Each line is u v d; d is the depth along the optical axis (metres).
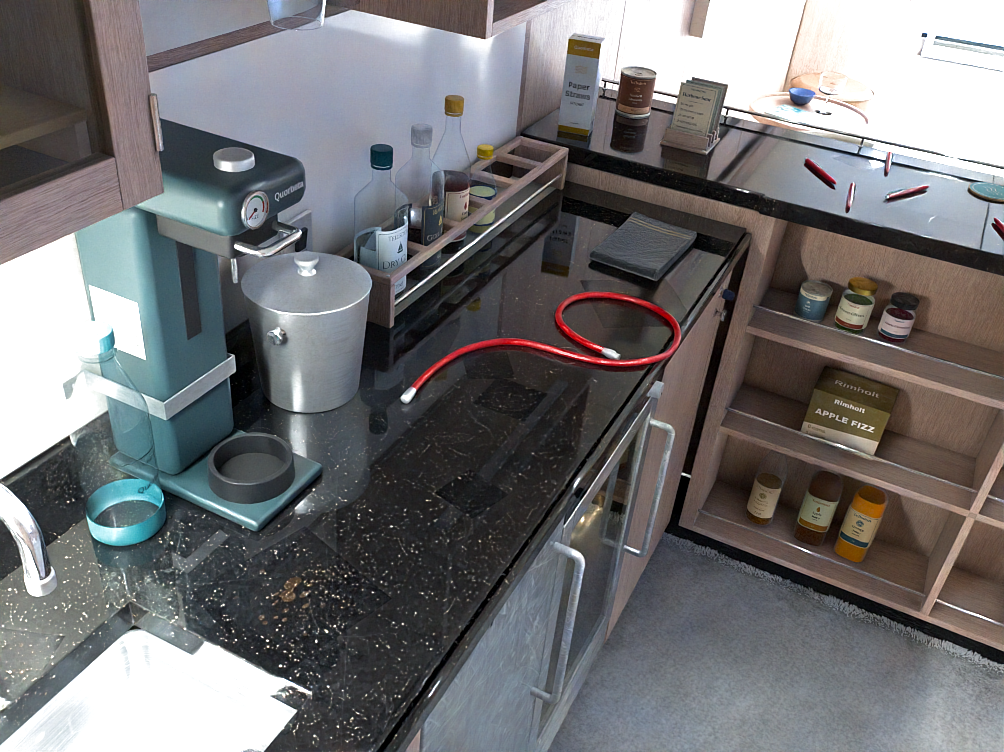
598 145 2.101
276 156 0.986
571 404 1.412
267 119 1.311
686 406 2.083
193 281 1.086
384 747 0.924
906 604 2.270
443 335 1.543
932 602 2.222
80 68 0.736
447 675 1.001
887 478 2.139
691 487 2.382
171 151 0.974
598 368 1.499
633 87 2.245
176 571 1.079
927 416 2.236
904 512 2.384
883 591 2.299
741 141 2.195
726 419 2.278
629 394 1.451
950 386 1.956
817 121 4.065
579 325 1.605
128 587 1.055
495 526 1.181
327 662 0.992
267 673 0.978
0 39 0.761
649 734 2.022
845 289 2.179
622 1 2.476
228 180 0.926
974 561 2.361
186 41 1.127
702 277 1.788
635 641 2.227
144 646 1.070
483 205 1.759
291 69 1.324
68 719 1.015
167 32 1.096
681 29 3.057
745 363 2.328
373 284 1.517
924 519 2.368
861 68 5.021
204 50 1.166
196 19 1.130
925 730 2.090
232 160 0.941
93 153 0.725
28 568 0.762
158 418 1.130
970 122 5.736
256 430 1.301
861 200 1.953
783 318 2.137
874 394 2.171
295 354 1.273
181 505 1.168
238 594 1.058
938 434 2.245
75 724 1.028
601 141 2.123
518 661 1.373
